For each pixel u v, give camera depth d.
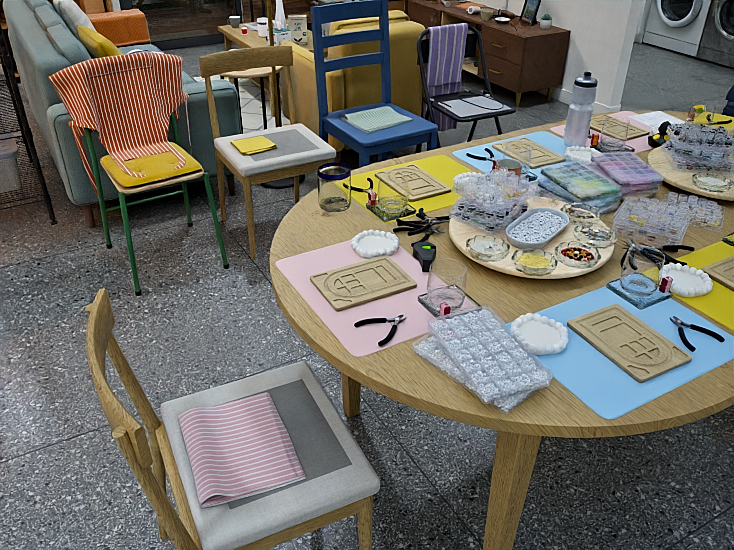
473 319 1.299
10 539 1.765
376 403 2.209
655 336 1.300
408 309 1.383
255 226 3.221
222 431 1.480
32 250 3.019
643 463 2.001
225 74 3.584
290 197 3.487
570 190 1.748
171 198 3.468
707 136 1.888
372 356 1.258
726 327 1.341
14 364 2.359
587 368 1.231
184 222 3.250
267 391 1.600
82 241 3.090
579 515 1.844
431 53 3.394
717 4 5.498
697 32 5.763
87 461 1.992
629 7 4.120
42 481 1.927
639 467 1.988
